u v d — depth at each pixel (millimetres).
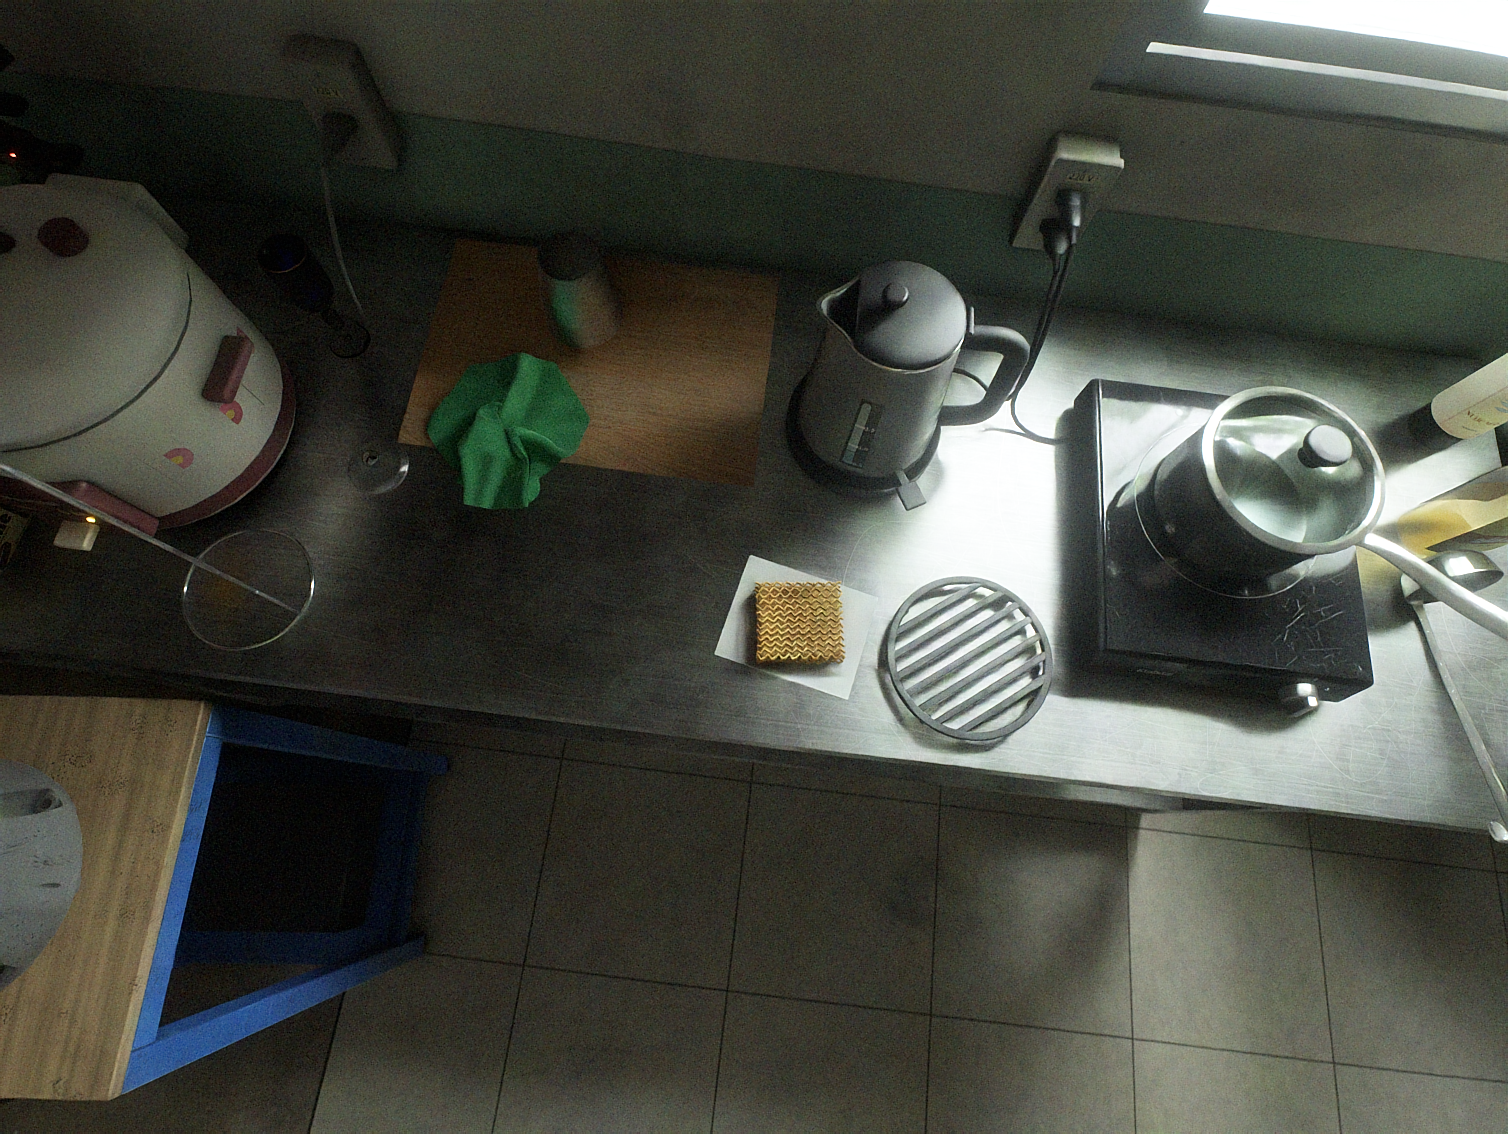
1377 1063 1441
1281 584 776
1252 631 759
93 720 785
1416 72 649
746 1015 1423
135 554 803
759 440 874
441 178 872
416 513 830
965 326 674
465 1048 1388
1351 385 931
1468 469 902
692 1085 1385
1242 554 723
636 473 855
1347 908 1524
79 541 715
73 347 599
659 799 1537
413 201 912
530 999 1416
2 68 677
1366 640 761
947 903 1498
